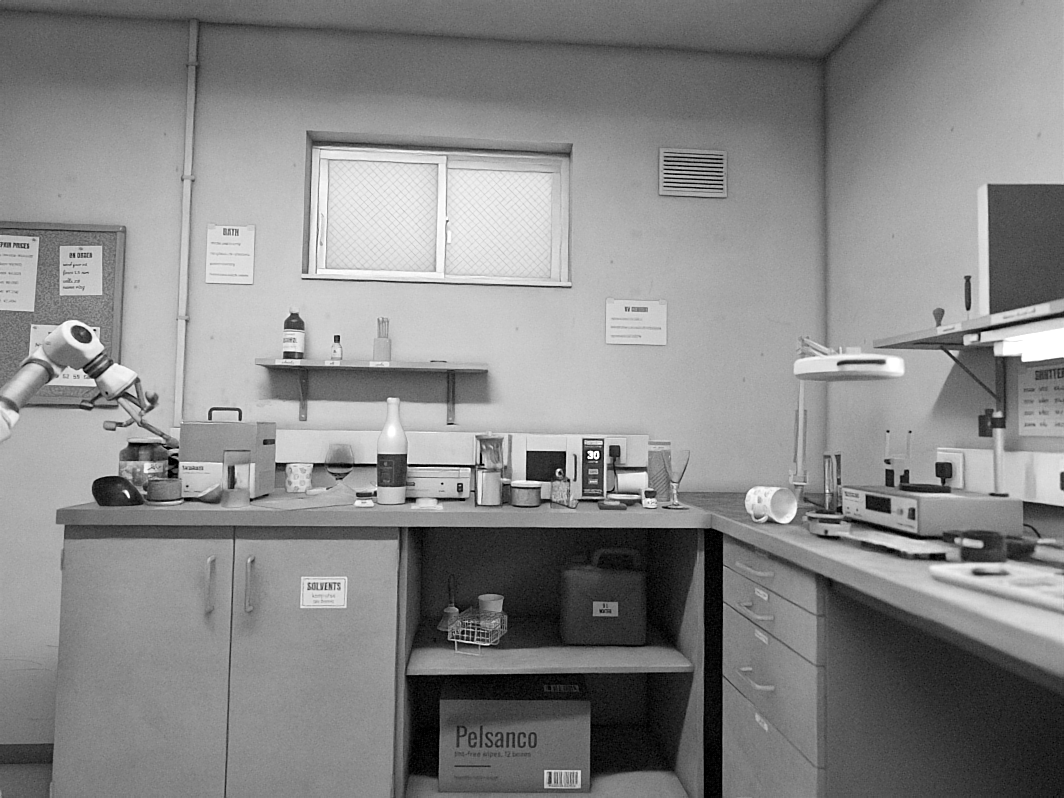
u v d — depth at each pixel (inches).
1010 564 43.08
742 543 61.21
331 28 89.00
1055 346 47.83
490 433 69.61
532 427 88.87
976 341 52.82
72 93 86.35
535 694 71.64
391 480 69.59
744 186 92.60
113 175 86.27
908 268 75.17
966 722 48.42
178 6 84.82
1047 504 56.42
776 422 91.41
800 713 49.94
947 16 69.69
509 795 69.17
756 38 89.69
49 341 56.83
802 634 49.88
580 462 74.37
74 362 57.83
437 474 73.63
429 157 93.17
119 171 86.35
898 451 76.29
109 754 62.47
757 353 91.66
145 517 62.84
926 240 72.25
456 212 94.69
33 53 86.21
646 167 91.67
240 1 83.60
